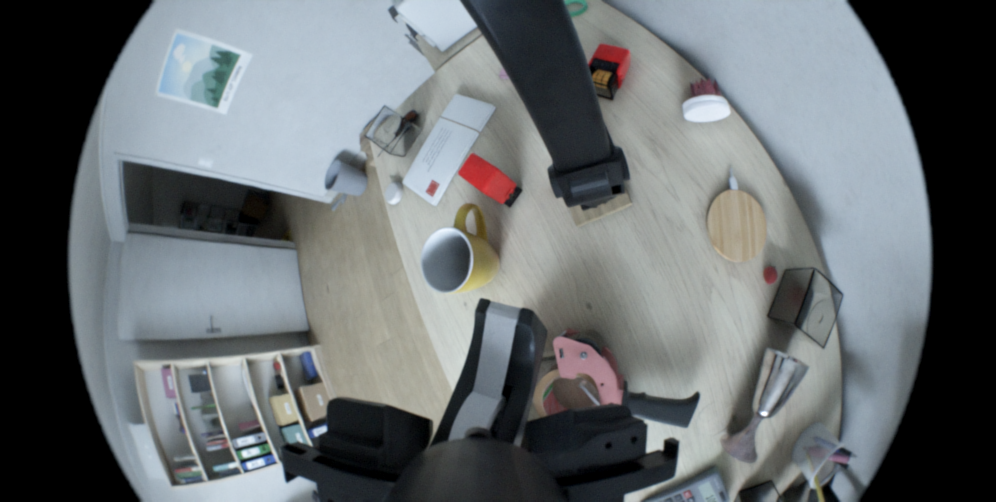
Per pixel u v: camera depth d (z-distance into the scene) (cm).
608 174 21.1
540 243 39.0
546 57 12.4
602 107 35.5
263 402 140.1
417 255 49.7
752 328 24.2
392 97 143.1
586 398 34.2
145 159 41.9
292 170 148.2
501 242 41.9
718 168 27.5
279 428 136.2
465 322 44.0
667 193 31.1
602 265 34.8
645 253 32.3
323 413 166.1
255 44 59.3
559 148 19.3
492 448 6.4
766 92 18.2
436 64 57.2
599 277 34.9
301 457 6.4
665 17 26.6
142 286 62.2
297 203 242.0
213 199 244.1
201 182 205.0
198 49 33.2
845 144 8.2
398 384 149.3
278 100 97.5
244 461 87.6
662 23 28.7
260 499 82.1
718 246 26.7
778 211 22.8
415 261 49.9
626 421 8.9
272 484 101.2
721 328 26.6
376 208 167.1
